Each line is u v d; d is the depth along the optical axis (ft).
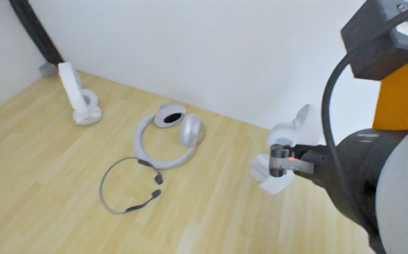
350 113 1.446
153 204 1.416
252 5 1.159
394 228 0.263
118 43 1.807
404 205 0.250
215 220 1.365
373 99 1.302
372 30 0.371
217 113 2.025
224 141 1.803
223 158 1.688
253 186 1.537
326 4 1.021
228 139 1.819
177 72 1.805
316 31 1.133
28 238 1.237
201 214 1.387
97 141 1.743
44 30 2.047
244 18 1.231
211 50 1.497
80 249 1.218
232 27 1.303
